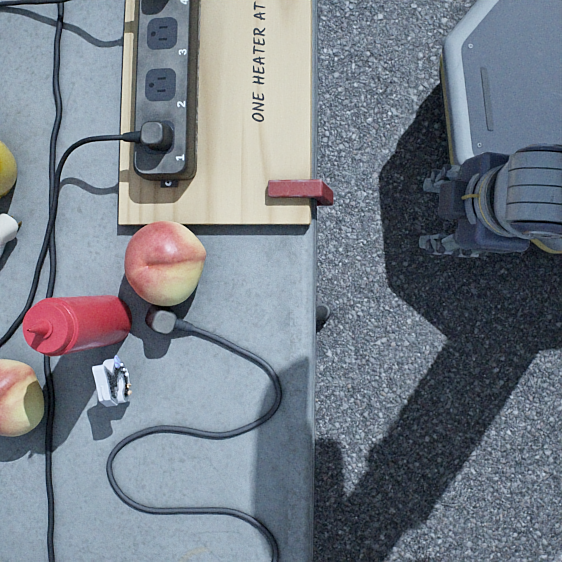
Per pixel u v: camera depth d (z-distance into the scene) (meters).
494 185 0.749
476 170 0.784
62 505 0.947
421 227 1.620
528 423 1.586
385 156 1.631
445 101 1.443
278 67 0.898
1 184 0.901
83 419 0.943
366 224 1.636
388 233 1.630
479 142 1.351
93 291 0.942
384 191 1.631
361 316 1.636
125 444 0.936
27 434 0.954
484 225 0.769
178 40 0.877
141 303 0.934
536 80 1.337
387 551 1.624
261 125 0.900
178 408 0.927
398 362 1.625
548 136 1.334
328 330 1.645
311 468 0.918
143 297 0.878
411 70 1.625
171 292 0.866
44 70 0.954
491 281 1.599
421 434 1.617
